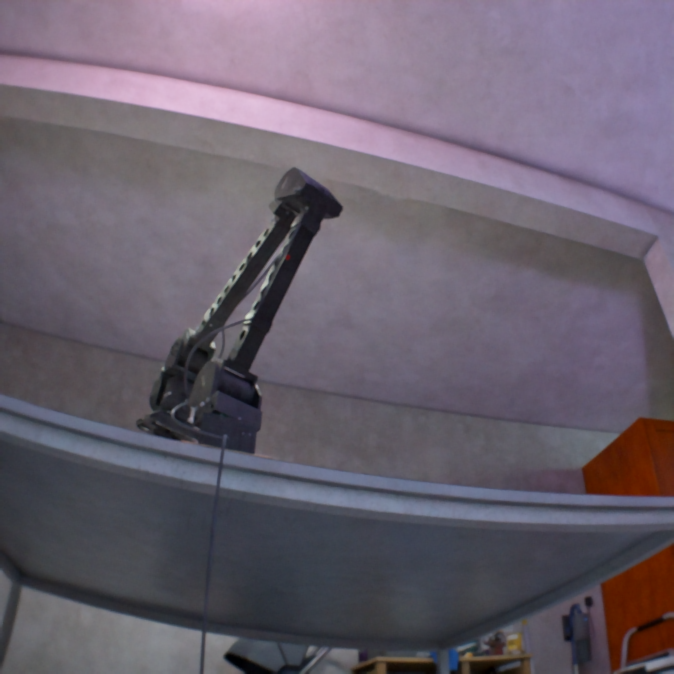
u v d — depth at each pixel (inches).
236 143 77.62
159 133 75.89
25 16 68.62
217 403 34.81
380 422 133.52
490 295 111.56
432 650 71.89
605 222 87.86
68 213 95.68
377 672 80.81
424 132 86.46
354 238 101.22
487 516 34.33
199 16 72.19
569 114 83.79
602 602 115.91
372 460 126.40
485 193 84.13
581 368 129.04
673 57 75.76
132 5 69.96
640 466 118.74
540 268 106.59
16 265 104.46
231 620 63.35
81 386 115.46
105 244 101.18
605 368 129.39
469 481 129.61
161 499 35.29
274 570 45.57
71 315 115.19
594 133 86.02
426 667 90.07
